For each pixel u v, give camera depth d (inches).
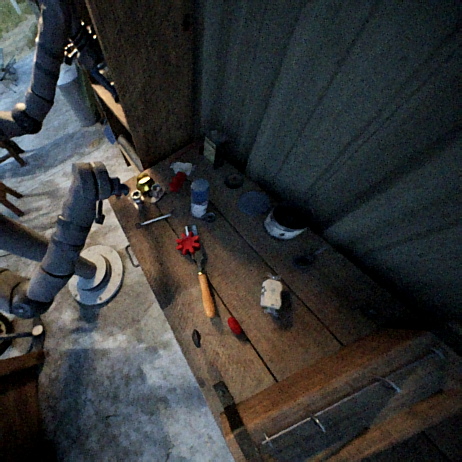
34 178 97.42
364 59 10.98
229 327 17.42
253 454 11.22
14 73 197.97
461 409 10.01
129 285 56.45
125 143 44.80
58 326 56.89
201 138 30.29
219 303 18.54
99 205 18.52
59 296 61.51
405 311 14.67
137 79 21.39
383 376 11.26
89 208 14.09
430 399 10.42
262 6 14.36
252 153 21.62
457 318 13.44
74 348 52.60
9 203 79.68
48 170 97.12
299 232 17.68
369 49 10.63
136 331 50.07
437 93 9.46
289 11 13.06
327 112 13.94
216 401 15.38
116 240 65.22
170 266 21.65
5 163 113.78
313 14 11.25
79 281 55.65
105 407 44.40
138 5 16.78
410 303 15.58
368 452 10.21
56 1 17.43
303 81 14.24
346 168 14.70
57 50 20.32
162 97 24.28
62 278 15.45
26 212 86.44
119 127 46.36
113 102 31.16
